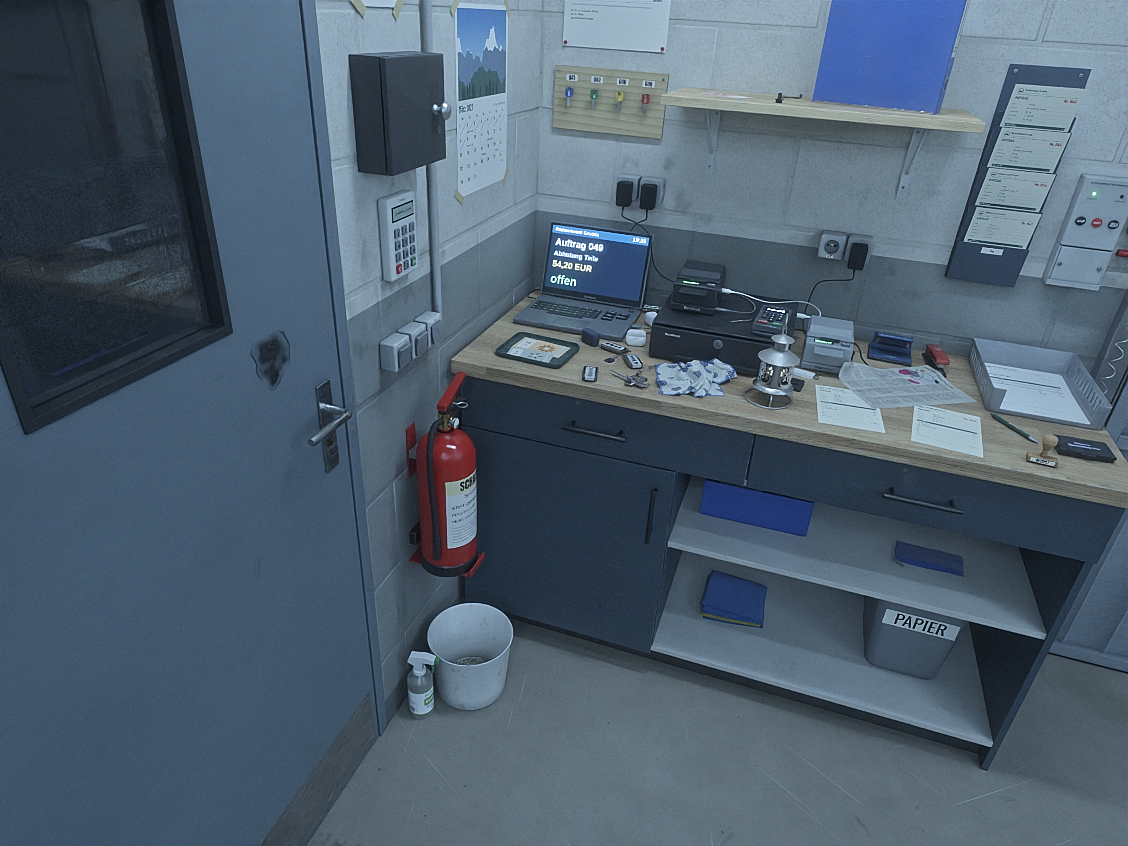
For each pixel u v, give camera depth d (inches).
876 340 81.91
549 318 84.67
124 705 43.48
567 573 84.86
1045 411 71.25
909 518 68.10
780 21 74.45
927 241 79.12
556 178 89.17
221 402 46.12
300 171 48.83
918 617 79.98
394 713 81.22
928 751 80.94
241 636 52.78
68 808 41.05
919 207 77.91
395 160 53.86
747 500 81.13
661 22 77.84
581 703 84.17
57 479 36.33
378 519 68.67
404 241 60.75
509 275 87.77
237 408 47.62
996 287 78.97
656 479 75.16
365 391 61.92
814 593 96.19
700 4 76.06
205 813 52.91
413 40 58.26
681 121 81.77
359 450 62.88
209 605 48.85
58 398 36.23
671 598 93.98
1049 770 79.62
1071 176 72.40
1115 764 80.71
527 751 78.38
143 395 40.28
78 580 38.67
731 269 87.26
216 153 41.75
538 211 91.80
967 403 72.41
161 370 41.12
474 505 72.94
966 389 75.25
